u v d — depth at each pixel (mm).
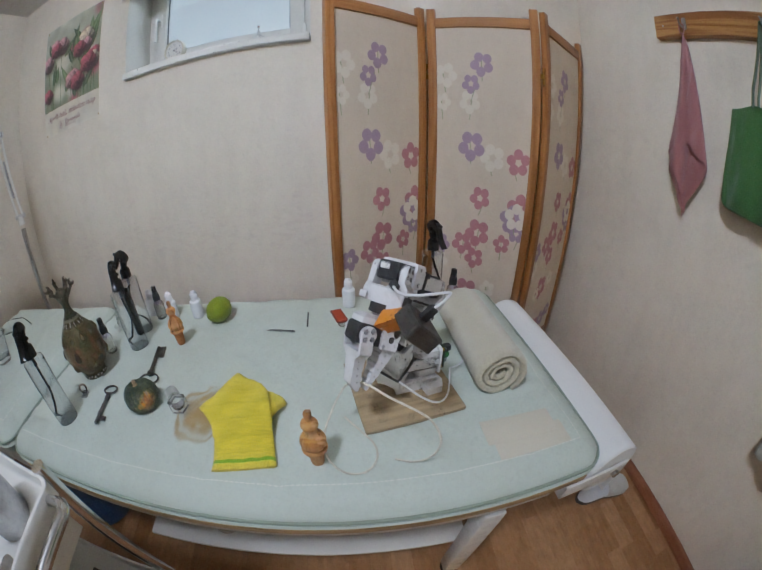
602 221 1082
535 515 783
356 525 338
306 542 599
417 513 342
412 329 316
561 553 624
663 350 762
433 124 1007
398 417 462
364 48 788
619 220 978
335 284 1052
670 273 737
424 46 884
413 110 972
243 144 1061
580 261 1259
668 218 724
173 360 590
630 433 870
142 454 368
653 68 601
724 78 326
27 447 302
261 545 578
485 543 729
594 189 1104
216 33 994
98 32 715
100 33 721
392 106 922
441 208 1135
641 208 849
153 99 925
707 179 525
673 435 646
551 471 359
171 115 968
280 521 329
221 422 428
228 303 726
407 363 454
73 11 608
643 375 851
